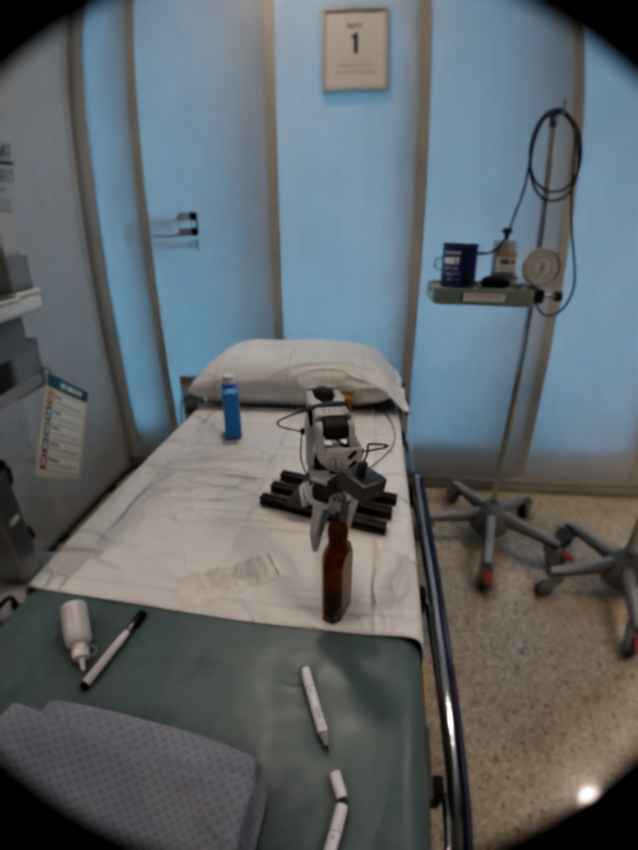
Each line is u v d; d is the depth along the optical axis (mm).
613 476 1913
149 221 1728
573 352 1709
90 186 1690
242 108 1504
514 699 1071
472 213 1553
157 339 1947
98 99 1540
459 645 1248
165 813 333
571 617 1314
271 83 1452
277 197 1624
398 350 1814
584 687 1079
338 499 551
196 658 538
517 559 1585
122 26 1405
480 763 921
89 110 1562
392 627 577
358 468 483
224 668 525
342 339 1829
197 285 1819
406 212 1585
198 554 721
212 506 849
